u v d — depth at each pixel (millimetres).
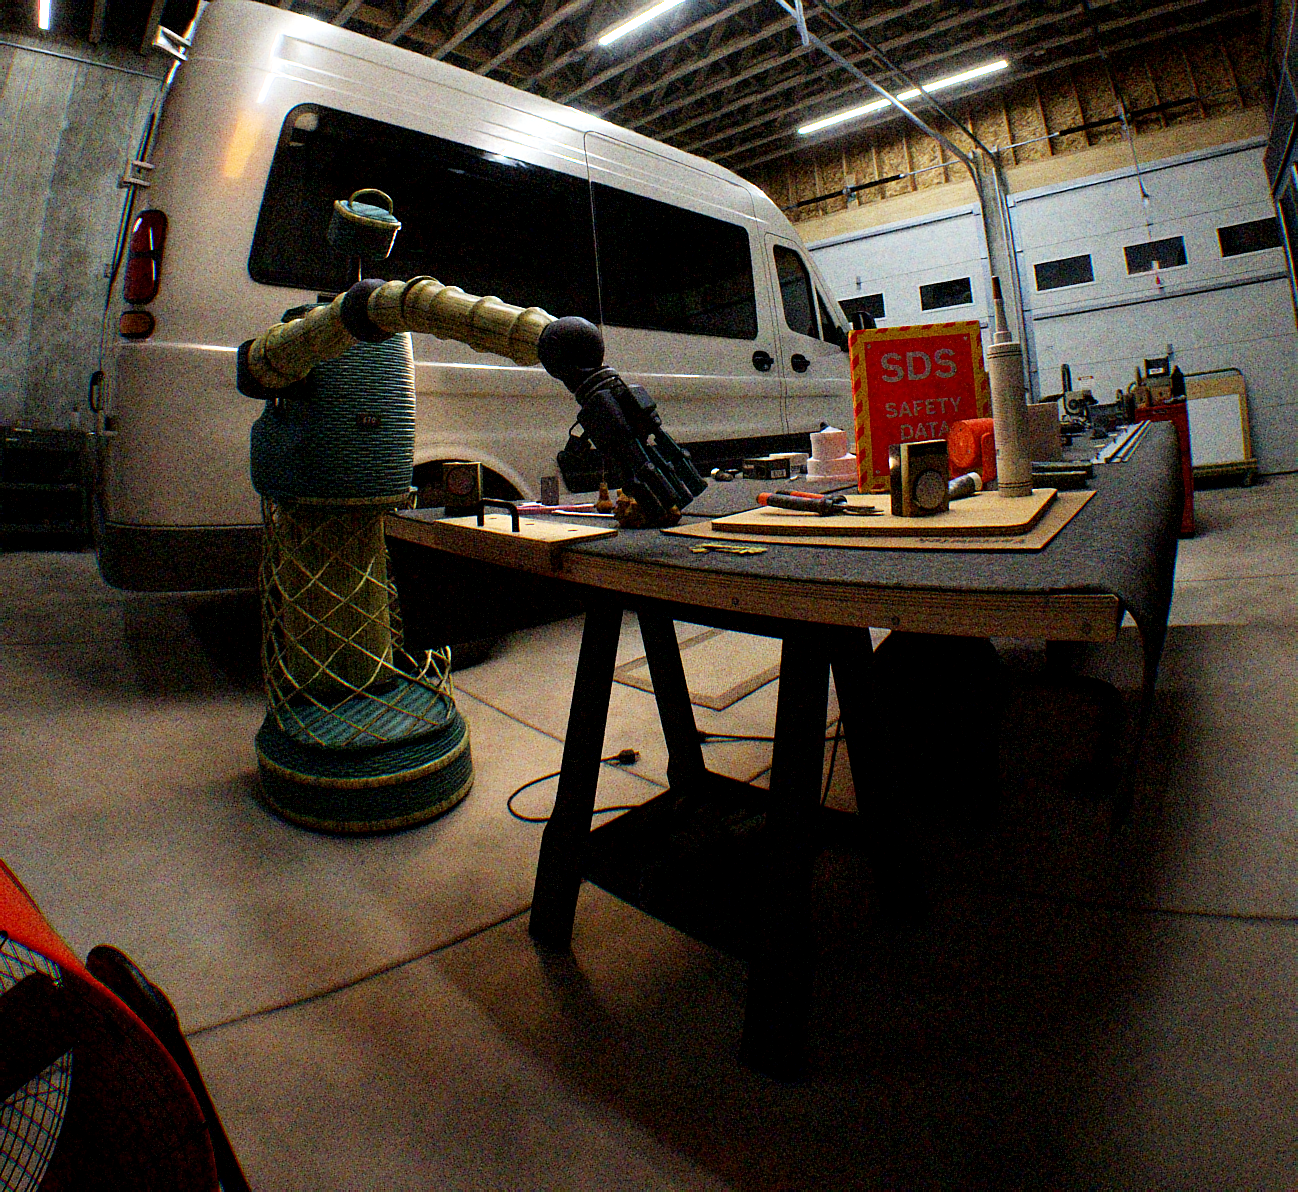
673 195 3861
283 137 2210
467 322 939
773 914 673
